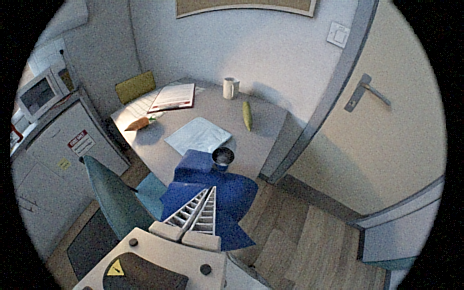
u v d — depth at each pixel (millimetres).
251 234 762
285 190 999
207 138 373
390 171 294
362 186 473
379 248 303
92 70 572
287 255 634
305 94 453
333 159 542
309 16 218
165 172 289
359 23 122
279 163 837
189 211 108
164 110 468
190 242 62
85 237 435
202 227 86
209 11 376
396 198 285
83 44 348
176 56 698
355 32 155
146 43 735
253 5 279
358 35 154
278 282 492
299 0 189
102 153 667
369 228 539
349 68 255
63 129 318
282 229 781
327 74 336
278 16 283
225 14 366
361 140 374
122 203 199
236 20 371
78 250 318
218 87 662
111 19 414
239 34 420
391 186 306
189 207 108
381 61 148
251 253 662
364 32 131
